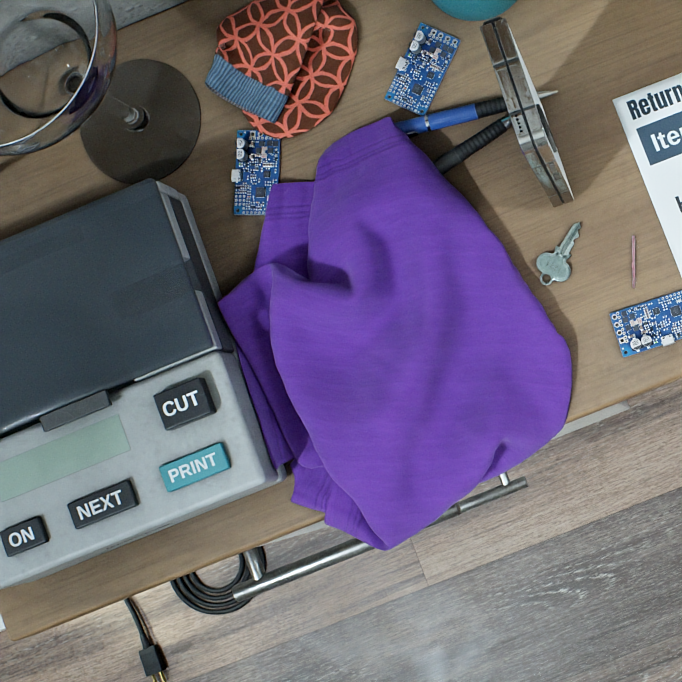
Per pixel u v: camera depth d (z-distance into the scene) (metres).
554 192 0.647
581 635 1.533
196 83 0.701
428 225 0.672
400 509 0.665
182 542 0.691
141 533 0.655
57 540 0.646
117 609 1.537
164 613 1.536
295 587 1.537
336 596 1.536
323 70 0.698
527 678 1.531
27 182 0.700
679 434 1.541
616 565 1.536
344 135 0.699
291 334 0.666
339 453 0.661
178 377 0.649
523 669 1.531
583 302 0.695
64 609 0.690
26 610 0.690
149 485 0.647
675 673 1.530
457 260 0.684
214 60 0.695
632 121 0.698
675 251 0.695
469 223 0.683
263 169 0.697
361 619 1.535
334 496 0.681
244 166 0.697
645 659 1.531
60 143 0.700
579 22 0.701
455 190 0.684
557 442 1.542
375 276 0.669
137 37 0.702
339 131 0.700
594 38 0.701
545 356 0.684
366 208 0.671
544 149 0.549
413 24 0.702
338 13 0.691
